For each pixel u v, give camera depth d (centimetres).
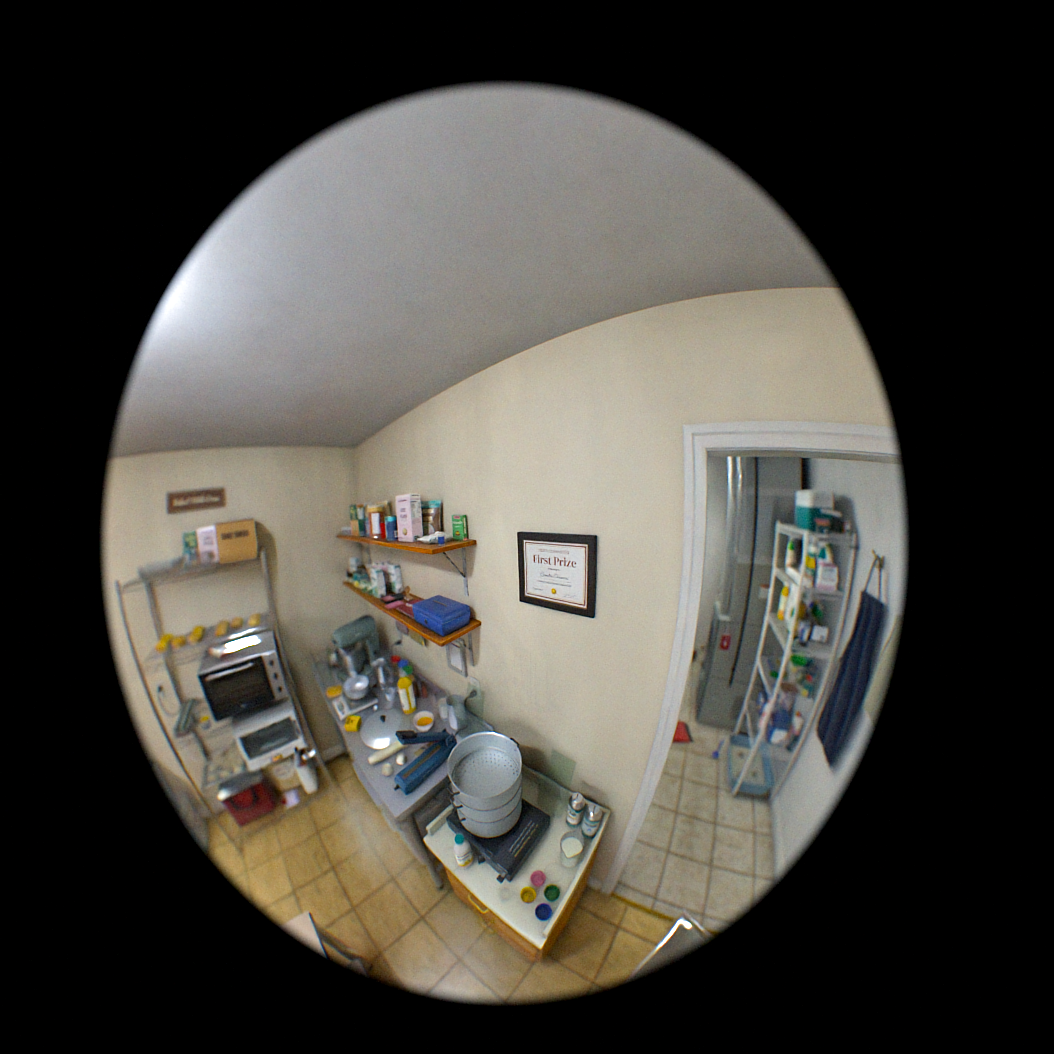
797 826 56.8
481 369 95.5
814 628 89.4
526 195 27.8
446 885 94.8
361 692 130.3
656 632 67.3
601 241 36.5
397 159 18.7
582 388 72.4
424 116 13.3
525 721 106.2
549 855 69.0
